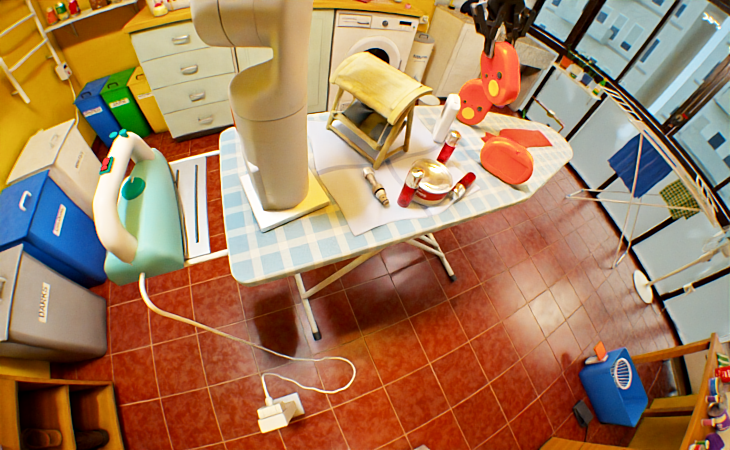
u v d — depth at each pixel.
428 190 0.424
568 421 1.015
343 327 1.136
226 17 0.145
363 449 0.861
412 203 0.458
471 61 2.027
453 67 2.033
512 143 0.484
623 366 1.062
